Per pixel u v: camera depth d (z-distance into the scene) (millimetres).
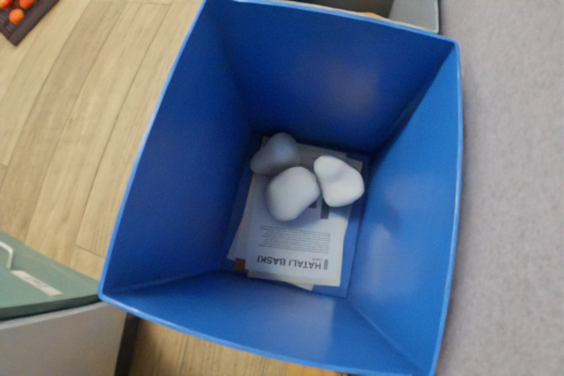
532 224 192
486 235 253
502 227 231
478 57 333
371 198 641
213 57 416
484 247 251
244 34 406
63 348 364
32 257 520
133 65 864
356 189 617
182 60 327
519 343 165
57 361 348
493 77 292
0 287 318
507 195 234
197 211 478
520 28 244
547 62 201
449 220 265
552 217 172
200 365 596
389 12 812
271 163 644
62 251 681
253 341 242
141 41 894
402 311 316
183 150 383
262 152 663
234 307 352
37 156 772
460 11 402
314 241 665
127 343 573
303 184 596
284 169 663
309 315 402
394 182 489
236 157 667
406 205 403
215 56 422
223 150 560
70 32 929
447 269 244
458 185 265
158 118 303
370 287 477
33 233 696
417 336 259
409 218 379
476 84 331
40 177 750
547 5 202
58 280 461
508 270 207
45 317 334
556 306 145
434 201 311
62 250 682
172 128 340
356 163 739
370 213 618
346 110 553
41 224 705
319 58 423
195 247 496
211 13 371
